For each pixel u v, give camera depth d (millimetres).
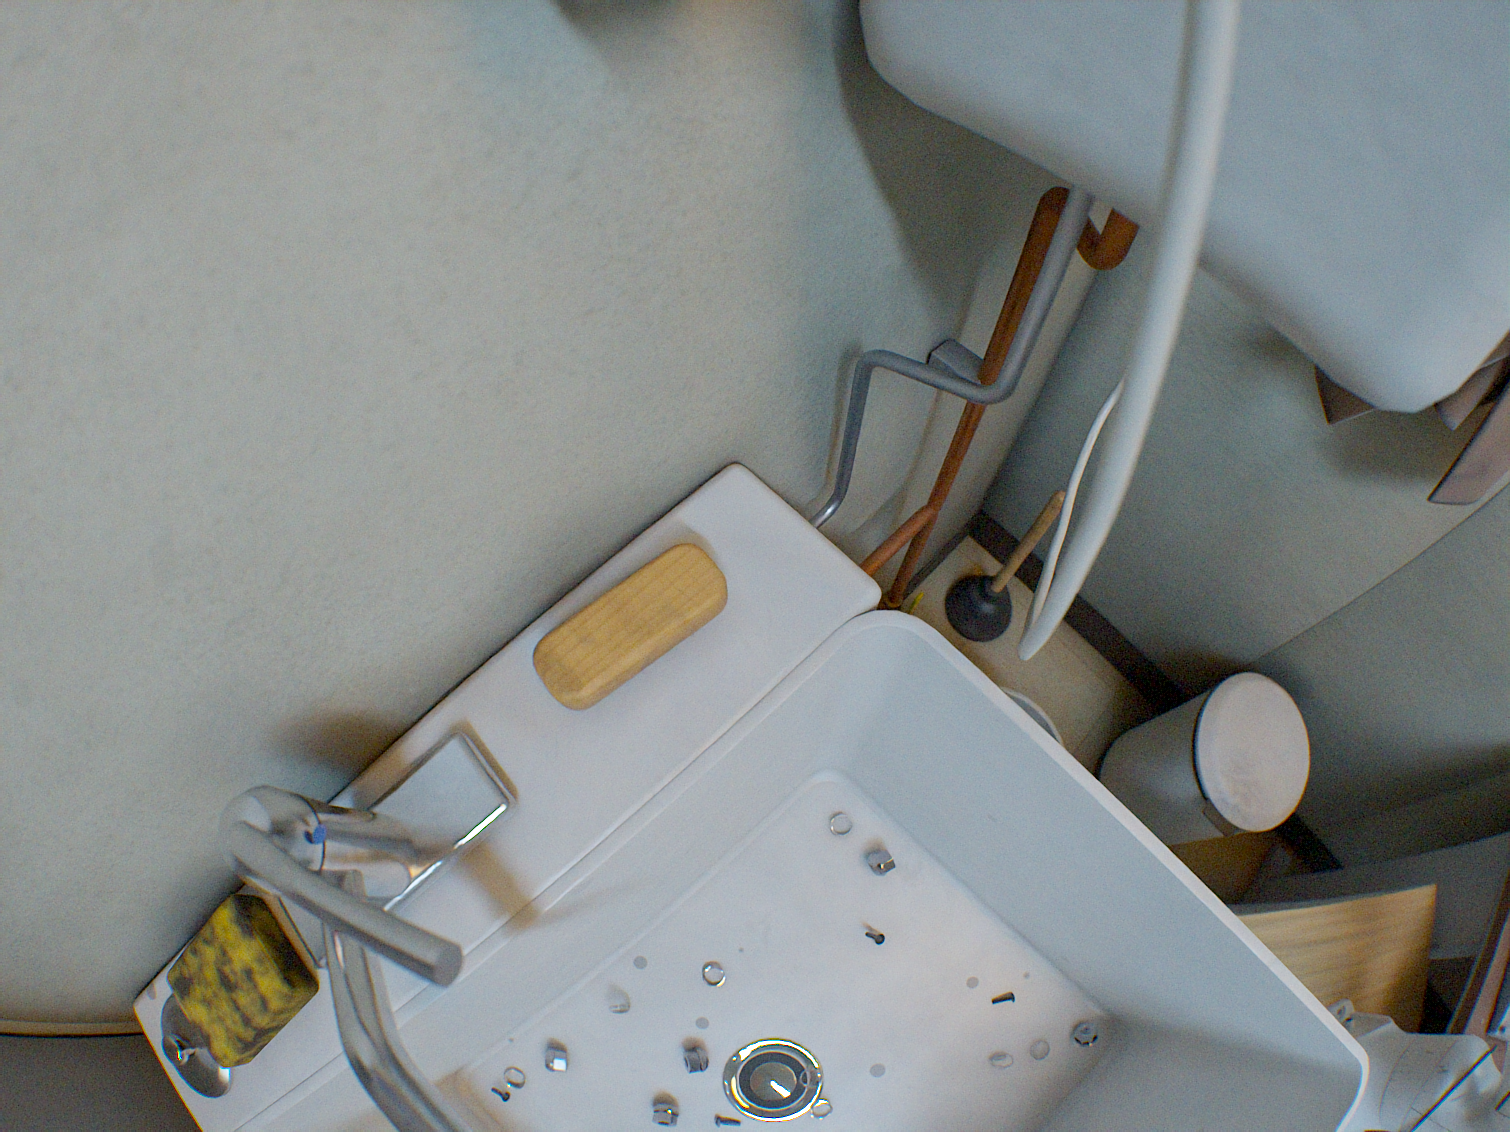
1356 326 111
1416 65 52
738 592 330
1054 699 1177
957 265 407
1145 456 841
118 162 64
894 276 358
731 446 364
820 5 171
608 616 287
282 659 203
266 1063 201
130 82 53
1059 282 223
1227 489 750
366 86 101
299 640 206
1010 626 1243
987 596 1155
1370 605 626
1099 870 325
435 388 188
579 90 146
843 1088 456
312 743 246
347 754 273
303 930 230
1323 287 113
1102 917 360
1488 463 324
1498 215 57
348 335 149
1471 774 538
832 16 178
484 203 154
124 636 134
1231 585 839
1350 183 88
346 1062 212
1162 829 896
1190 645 990
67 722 121
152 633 144
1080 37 116
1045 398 928
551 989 440
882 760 486
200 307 106
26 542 88
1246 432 672
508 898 261
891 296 373
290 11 72
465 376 195
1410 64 53
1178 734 853
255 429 142
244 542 161
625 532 343
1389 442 496
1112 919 350
